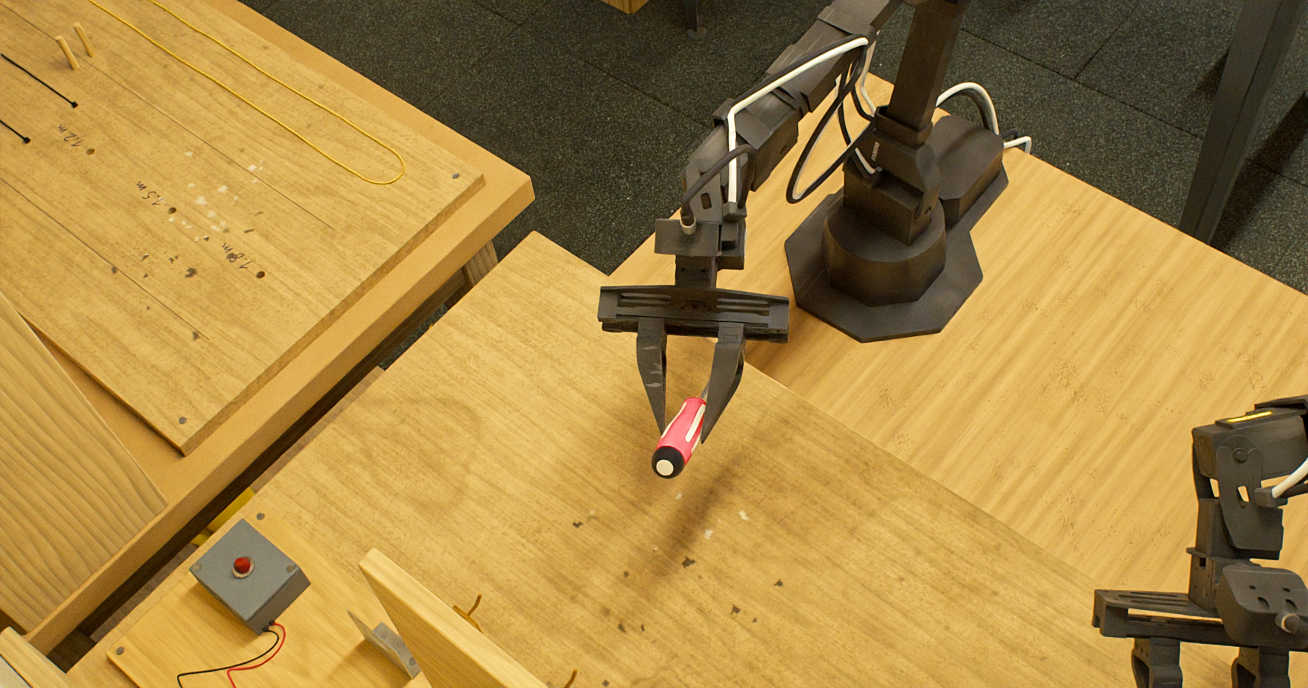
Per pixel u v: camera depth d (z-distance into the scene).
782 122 1.120
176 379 1.278
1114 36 2.688
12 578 1.114
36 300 1.348
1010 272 1.496
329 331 1.317
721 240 1.030
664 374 1.089
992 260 1.507
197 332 1.307
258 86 1.492
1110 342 1.434
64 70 1.535
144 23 1.568
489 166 1.420
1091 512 1.326
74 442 1.092
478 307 1.317
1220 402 1.382
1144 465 1.350
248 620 1.106
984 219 1.541
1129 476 1.345
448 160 1.405
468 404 1.255
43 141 1.474
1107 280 1.479
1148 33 2.685
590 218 2.544
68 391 1.060
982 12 2.759
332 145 1.432
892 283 1.445
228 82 1.500
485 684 0.804
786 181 1.598
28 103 1.510
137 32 1.560
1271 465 0.888
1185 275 1.473
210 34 1.547
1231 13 2.695
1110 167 2.503
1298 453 0.886
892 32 2.749
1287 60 2.612
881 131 1.373
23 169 1.452
